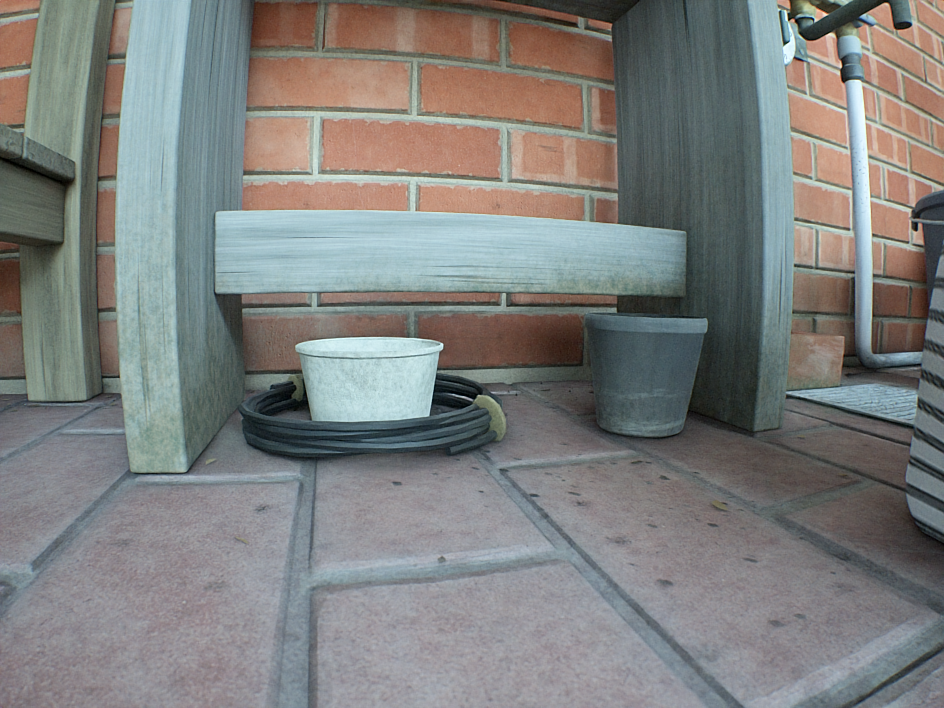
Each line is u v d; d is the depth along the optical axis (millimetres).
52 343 423
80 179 412
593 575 178
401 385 338
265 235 347
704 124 384
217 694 109
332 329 533
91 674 107
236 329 434
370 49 501
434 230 373
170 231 249
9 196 316
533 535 209
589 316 366
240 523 211
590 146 570
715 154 376
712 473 276
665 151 443
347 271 363
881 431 338
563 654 130
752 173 338
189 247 280
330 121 504
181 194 258
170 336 256
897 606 128
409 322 553
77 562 162
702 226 402
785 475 263
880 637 116
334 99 501
